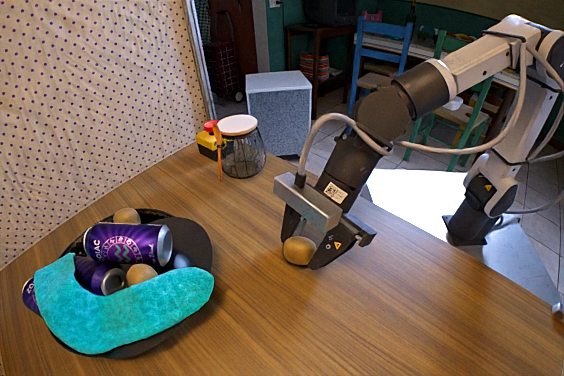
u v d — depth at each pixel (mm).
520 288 314
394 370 271
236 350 306
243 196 498
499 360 253
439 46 1117
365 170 290
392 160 1757
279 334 317
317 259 348
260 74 1613
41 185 417
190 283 307
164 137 588
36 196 417
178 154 625
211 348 309
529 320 278
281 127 1566
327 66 1992
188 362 297
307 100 1442
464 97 2281
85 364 292
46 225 459
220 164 499
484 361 257
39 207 431
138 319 281
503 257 444
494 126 1400
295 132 1598
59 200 460
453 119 1321
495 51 200
